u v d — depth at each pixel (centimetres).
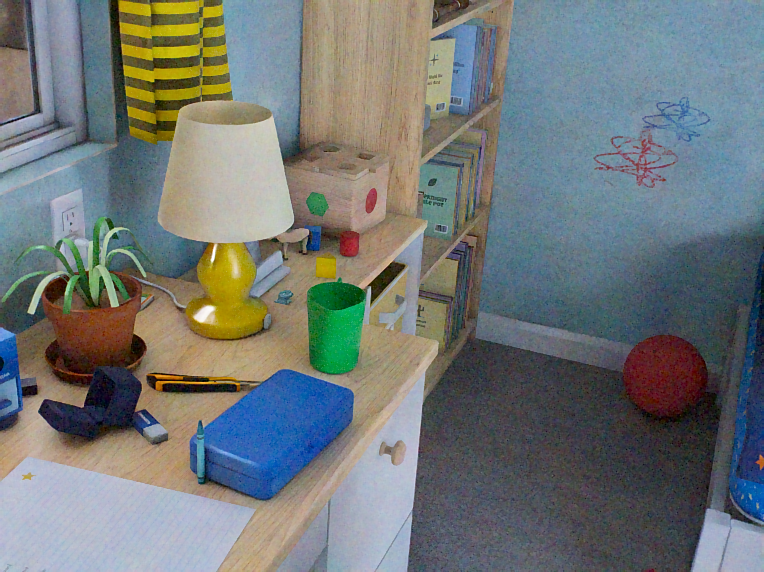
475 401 265.3
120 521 104.1
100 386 121.3
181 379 129.2
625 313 279.1
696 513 226.8
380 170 202.0
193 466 111.6
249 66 190.3
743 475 163.4
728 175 254.7
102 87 152.2
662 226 266.0
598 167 266.4
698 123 252.6
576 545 214.0
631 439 253.2
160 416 122.8
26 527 102.4
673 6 244.4
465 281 280.2
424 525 217.0
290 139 214.2
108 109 153.3
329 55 207.0
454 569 204.7
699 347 274.8
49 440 116.7
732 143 251.3
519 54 262.9
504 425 255.5
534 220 278.8
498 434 251.5
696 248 264.8
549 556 210.2
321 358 133.7
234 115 140.4
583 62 257.5
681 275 269.1
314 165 195.5
